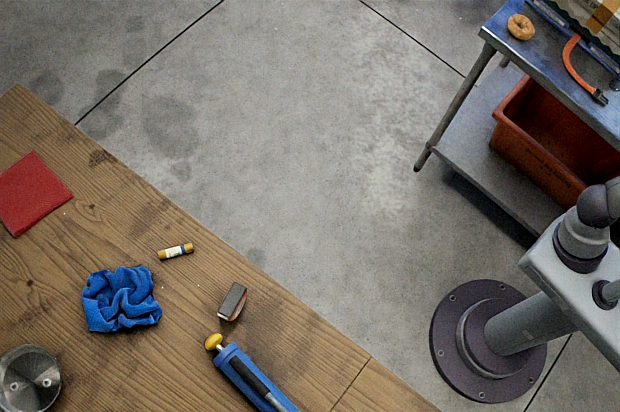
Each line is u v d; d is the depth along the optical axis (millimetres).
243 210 2030
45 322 1000
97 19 2030
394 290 2106
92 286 1003
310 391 1091
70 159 1060
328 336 1117
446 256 2178
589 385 2227
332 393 1100
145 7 2084
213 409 1045
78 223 1043
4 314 984
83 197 1054
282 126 2122
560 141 2110
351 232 2108
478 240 2222
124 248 1056
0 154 1028
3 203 1007
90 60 1996
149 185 1088
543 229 2031
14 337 982
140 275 1035
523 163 1982
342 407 1100
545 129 2106
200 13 2133
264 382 1018
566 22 1387
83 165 1064
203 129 2049
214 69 2102
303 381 1091
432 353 2075
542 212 2044
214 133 2056
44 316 1001
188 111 2048
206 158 2033
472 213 2238
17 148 1038
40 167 1035
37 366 973
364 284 2084
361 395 1112
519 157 1965
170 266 1071
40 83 1937
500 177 2029
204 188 2012
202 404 1042
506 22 1370
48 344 995
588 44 1397
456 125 2027
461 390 2047
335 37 2249
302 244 2058
